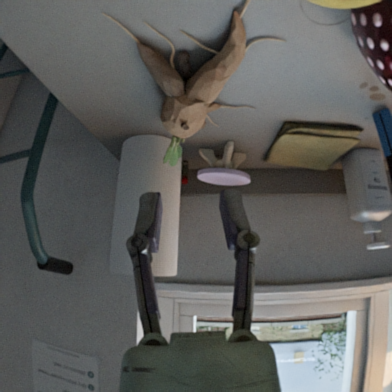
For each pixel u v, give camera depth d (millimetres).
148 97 286
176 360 65
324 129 311
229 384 59
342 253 436
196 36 193
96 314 479
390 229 428
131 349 70
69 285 507
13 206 597
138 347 71
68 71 232
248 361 64
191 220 508
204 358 66
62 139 631
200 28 183
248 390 57
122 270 323
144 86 265
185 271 479
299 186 475
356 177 367
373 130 309
